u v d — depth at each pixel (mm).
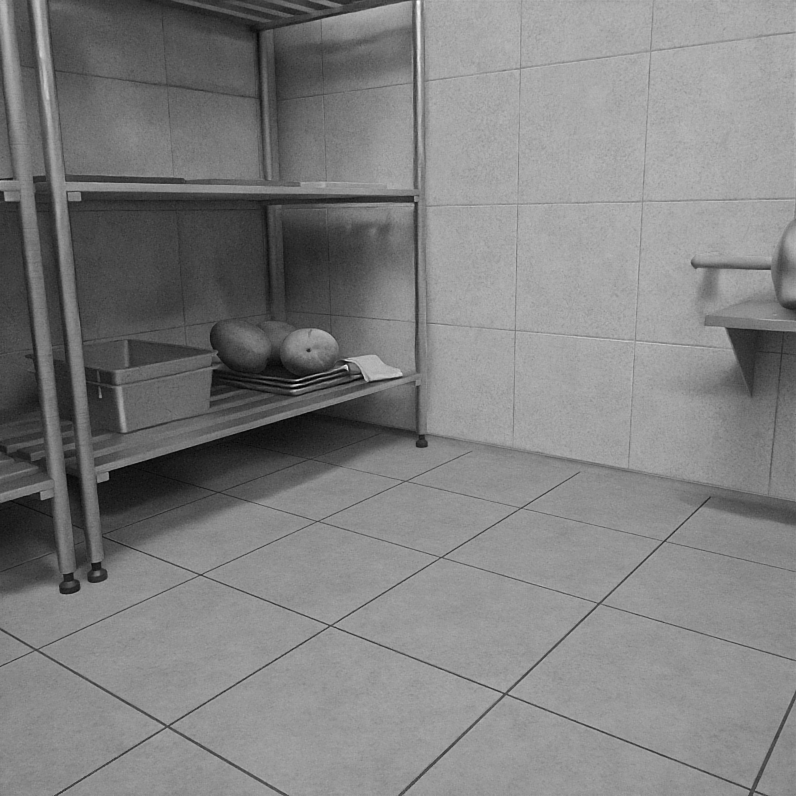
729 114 1576
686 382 1725
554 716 984
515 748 927
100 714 1002
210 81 2090
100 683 1068
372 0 1918
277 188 1587
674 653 1119
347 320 2274
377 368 1992
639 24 1646
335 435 2241
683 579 1341
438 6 1915
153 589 1335
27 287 1214
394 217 2109
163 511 1685
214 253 2170
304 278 2344
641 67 1660
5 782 884
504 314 1964
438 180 2006
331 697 1030
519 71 1823
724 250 1628
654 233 1707
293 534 1554
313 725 974
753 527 1554
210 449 2125
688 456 1753
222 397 1864
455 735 951
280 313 2398
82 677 1086
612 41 1685
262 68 2202
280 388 1820
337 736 953
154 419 1577
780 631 1173
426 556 1446
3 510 1705
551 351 1906
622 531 1549
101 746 941
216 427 1572
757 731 950
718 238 1631
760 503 1670
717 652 1120
